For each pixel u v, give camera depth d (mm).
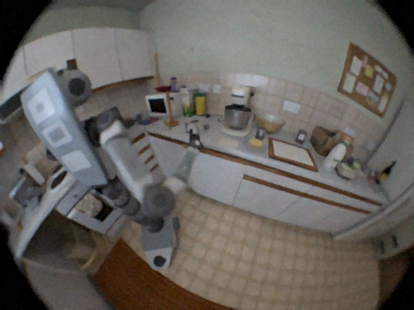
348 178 411
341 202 472
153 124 920
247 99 617
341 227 597
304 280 490
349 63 286
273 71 658
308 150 643
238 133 734
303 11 232
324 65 426
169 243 728
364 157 550
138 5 385
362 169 475
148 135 962
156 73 942
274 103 813
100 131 249
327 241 728
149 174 286
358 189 353
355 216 446
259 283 580
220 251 851
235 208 1224
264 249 837
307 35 352
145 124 939
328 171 493
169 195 281
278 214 878
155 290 491
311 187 546
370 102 312
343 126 582
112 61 530
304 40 389
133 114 1210
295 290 440
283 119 859
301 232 907
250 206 977
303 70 540
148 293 451
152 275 598
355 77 312
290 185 615
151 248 668
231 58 719
